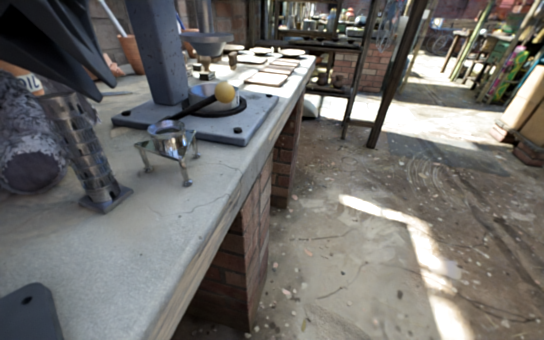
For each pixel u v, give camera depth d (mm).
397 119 2690
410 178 1724
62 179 282
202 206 253
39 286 166
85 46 211
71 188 270
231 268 601
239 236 507
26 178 235
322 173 1740
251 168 348
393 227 1326
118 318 160
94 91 227
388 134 2342
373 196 1545
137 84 625
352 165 1850
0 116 247
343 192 1569
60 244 207
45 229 220
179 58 443
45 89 563
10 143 222
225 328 881
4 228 220
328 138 2216
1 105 244
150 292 176
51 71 200
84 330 154
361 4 7958
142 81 648
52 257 197
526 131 1997
